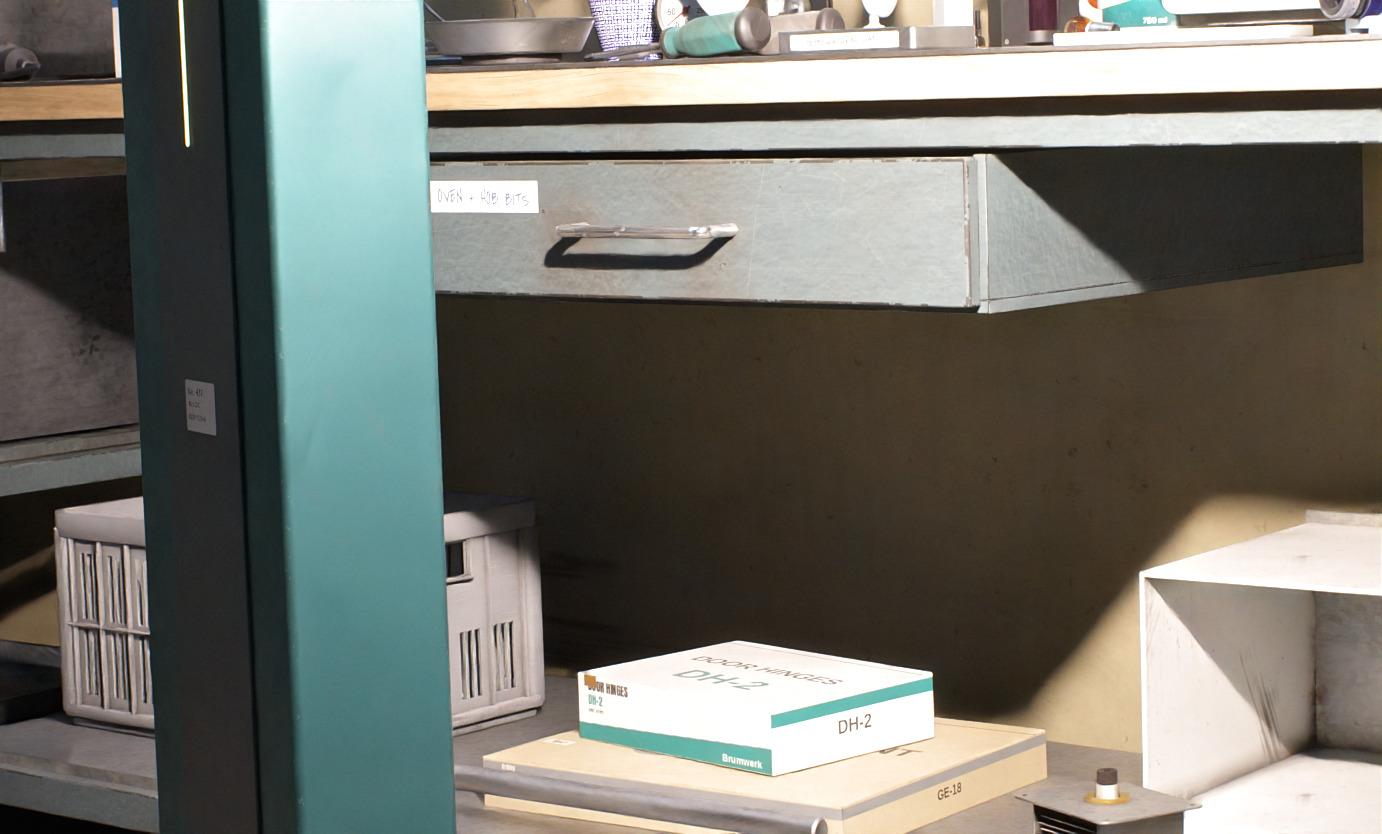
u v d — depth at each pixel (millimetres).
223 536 1968
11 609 4099
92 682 3208
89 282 3463
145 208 2040
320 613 1907
